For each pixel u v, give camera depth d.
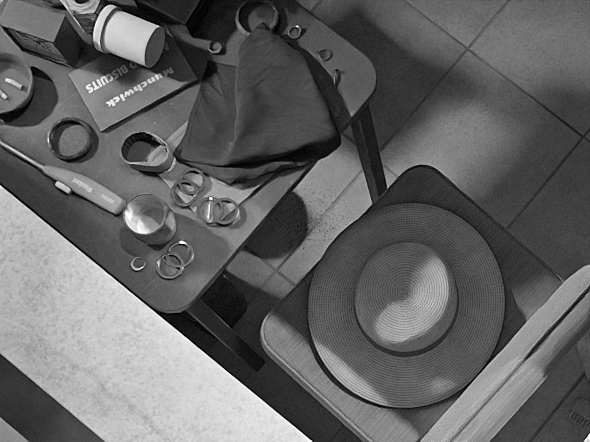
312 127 1.738
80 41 1.765
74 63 1.769
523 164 2.506
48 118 1.764
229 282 2.272
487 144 2.513
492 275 1.979
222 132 1.750
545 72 2.541
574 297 1.606
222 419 1.381
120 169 1.751
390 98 2.530
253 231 1.737
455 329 1.954
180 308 1.717
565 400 2.421
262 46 1.763
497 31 2.556
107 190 1.729
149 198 1.696
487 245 1.987
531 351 1.586
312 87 1.746
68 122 1.762
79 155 1.744
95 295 1.406
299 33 1.783
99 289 1.407
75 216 1.738
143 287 1.721
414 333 1.867
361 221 1.998
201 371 1.391
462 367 1.952
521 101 2.529
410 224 1.989
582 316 1.593
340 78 1.775
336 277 1.971
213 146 1.748
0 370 2.429
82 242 1.732
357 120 1.902
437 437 1.635
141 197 1.685
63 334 1.398
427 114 2.524
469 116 2.523
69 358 1.393
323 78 1.775
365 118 1.914
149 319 1.401
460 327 1.957
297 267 2.467
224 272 2.464
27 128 1.761
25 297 1.405
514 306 1.979
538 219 2.485
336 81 1.775
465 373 1.952
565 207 2.490
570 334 1.589
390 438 1.941
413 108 2.526
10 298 1.405
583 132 2.518
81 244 1.731
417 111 2.525
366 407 1.950
